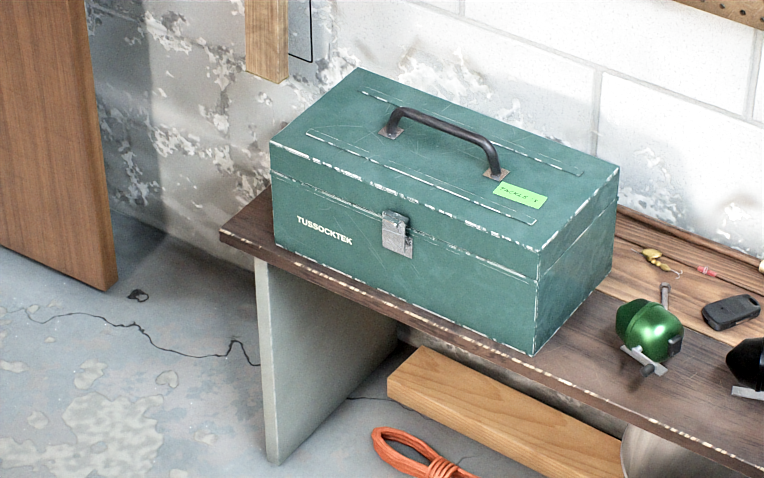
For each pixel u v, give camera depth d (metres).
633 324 2.262
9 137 2.952
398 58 2.645
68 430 2.831
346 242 2.405
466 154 2.358
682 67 2.372
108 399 2.879
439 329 2.371
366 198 2.339
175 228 3.147
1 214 3.079
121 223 3.194
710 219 2.480
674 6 2.329
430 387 2.836
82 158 2.878
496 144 2.372
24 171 2.979
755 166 2.391
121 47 2.975
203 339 2.977
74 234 2.997
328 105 2.439
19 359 2.947
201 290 3.064
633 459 2.508
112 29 2.964
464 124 2.405
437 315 2.381
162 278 3.087
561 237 2.260
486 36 2.530
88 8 2.966
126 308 3.033
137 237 3.166
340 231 2.401
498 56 2.537
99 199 2.935
